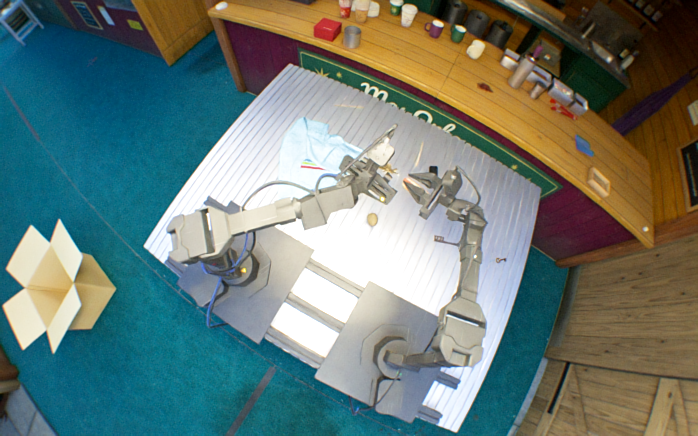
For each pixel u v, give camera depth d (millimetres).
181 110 2288
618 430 713
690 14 753
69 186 2007
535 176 1333
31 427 1184
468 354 415
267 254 902
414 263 947
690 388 475
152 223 1908
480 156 1109
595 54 1592
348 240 972
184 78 2441
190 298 1732
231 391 1529
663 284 883
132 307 1680
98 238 1847
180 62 2536
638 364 819
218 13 1413
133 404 1427
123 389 1459
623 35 1498
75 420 1302
